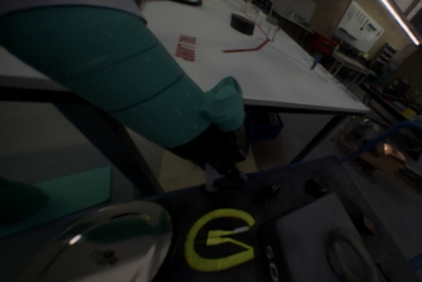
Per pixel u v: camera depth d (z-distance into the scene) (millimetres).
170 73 109
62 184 457
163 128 115
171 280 256
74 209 432
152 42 99
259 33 733
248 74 345
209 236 310
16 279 169
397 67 7519
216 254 302
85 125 229
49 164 482
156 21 339
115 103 93
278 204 432
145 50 93
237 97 141
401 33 5616
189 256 273
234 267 300
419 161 2653
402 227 1320
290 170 543
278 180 490
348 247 289
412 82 7077
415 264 478
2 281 325
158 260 222
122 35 82
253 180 453
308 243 263
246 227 354
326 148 1700
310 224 289
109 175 519
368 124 1436
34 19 63
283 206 434
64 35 68
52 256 188
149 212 255
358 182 1507
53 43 67
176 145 131
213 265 287
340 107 458
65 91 160
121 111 98
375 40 5322
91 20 72
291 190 484
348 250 284
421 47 6958
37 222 391
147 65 94
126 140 301
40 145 702
